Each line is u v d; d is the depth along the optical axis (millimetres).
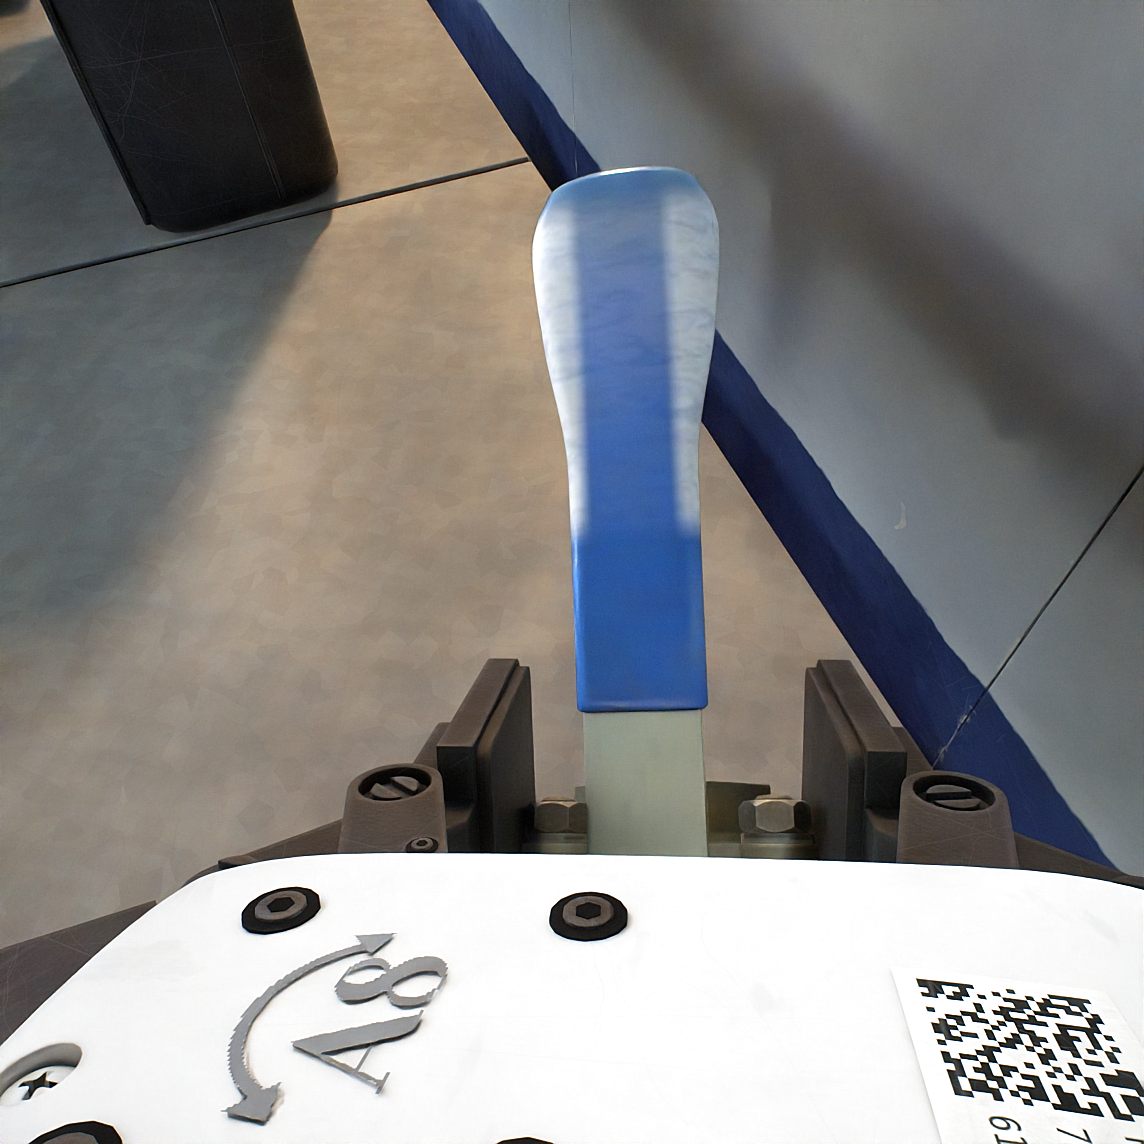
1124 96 471
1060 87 505
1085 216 517
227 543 434
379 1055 56
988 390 640
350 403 488
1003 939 69
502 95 1604
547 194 599
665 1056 55
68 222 594
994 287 602
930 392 703
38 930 331
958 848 97
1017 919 72
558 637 398
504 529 434
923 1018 59
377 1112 52
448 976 64
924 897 76
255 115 540
